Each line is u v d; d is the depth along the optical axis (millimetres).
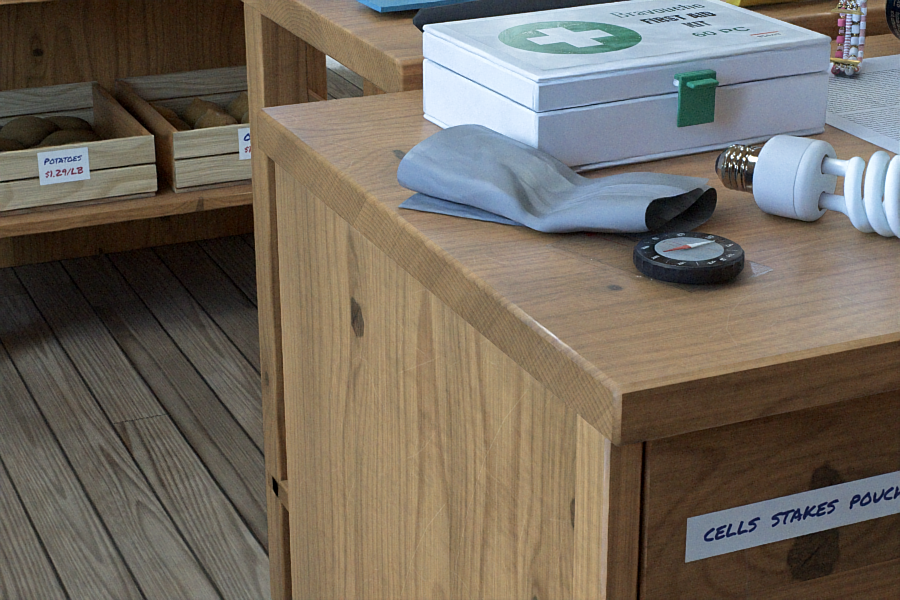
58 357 2863
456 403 999
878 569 936
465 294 938
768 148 993
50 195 2759
